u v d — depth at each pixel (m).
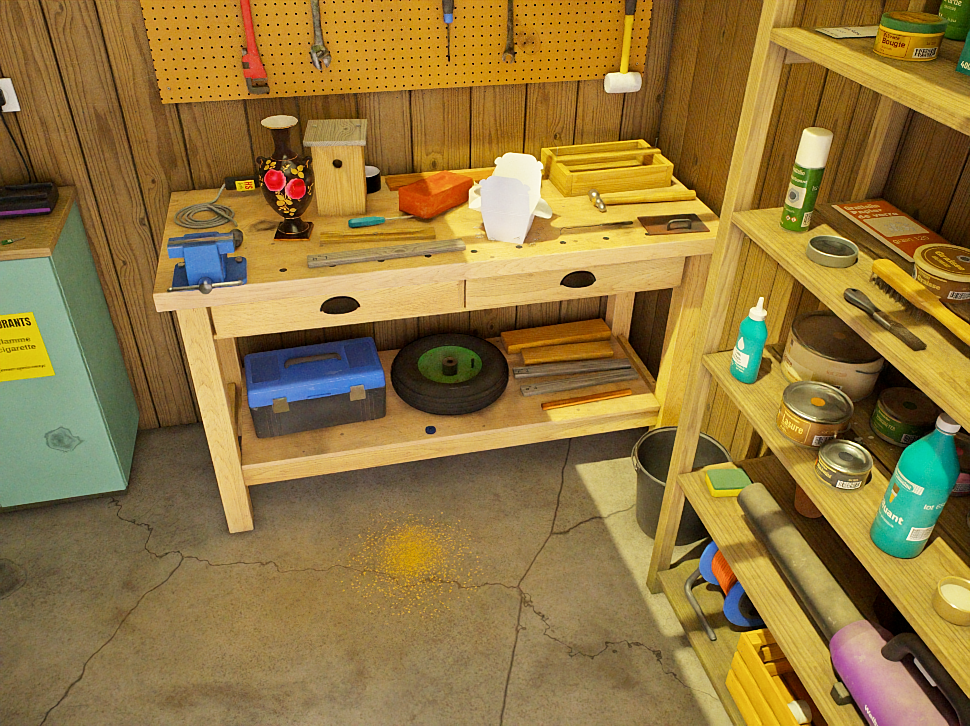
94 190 2.291
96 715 1.927
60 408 2.231
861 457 1.431
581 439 2.778
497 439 2.471
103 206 2.321
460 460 2.682
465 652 2.083
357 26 2.182
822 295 1.327
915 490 1.221
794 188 1.455
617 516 2.484
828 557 1.765
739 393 1.652
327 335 2.745
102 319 2.414
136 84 2.159
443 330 2.844
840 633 1.469
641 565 2.328
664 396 2.508
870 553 1.307
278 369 2.362
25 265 1.982
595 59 2.389
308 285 1.944
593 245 2.098
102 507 2.483
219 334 2.027
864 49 1.266
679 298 2.322
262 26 2.127
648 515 2.362
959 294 1.280
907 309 1.278
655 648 2.102
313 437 2.392
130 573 2.276
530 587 2.257
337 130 2.131
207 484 2.572
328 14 2.148
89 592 2.221
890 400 1.547
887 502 1.276
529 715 1.944
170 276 1.932
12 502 2.372
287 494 2.541
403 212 2.245
